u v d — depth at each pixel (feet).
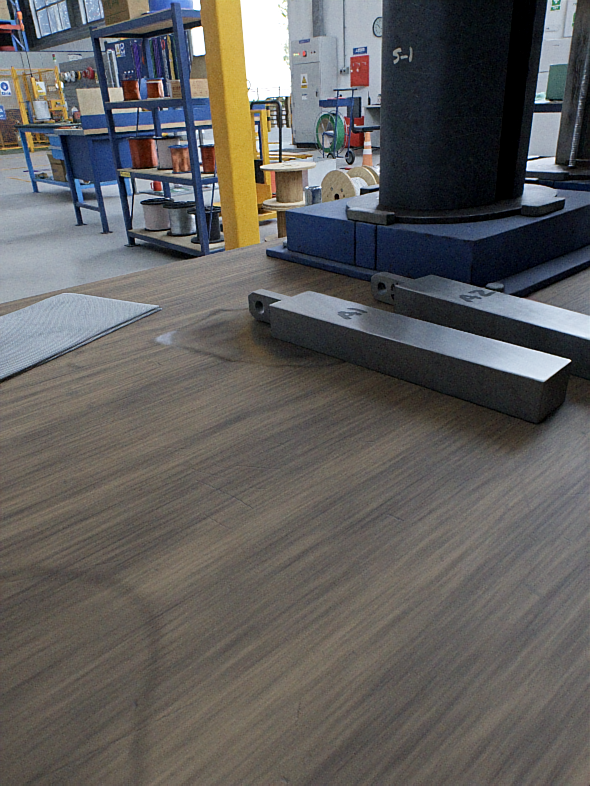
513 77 1.713
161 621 0.636
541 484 0.820
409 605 0.639
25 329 1.480
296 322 1.290
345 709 0.535
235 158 9.614
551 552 0.701
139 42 30.781
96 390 1.161
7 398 1.148
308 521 0.773
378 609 0.636
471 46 1.538
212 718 0.533
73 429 1.025
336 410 1.041
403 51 1.596
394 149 1.729
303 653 0.591
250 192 10.020
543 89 25.321
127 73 32.762
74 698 0.558
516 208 1.695
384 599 0.648
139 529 0.775
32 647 0.613
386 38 1.643
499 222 1.626
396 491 0.822
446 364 1.047
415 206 1.747
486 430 0.956
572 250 1.826
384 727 0.518
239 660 0.587
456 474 0.851
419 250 1.591
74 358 1.315
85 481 0.881
